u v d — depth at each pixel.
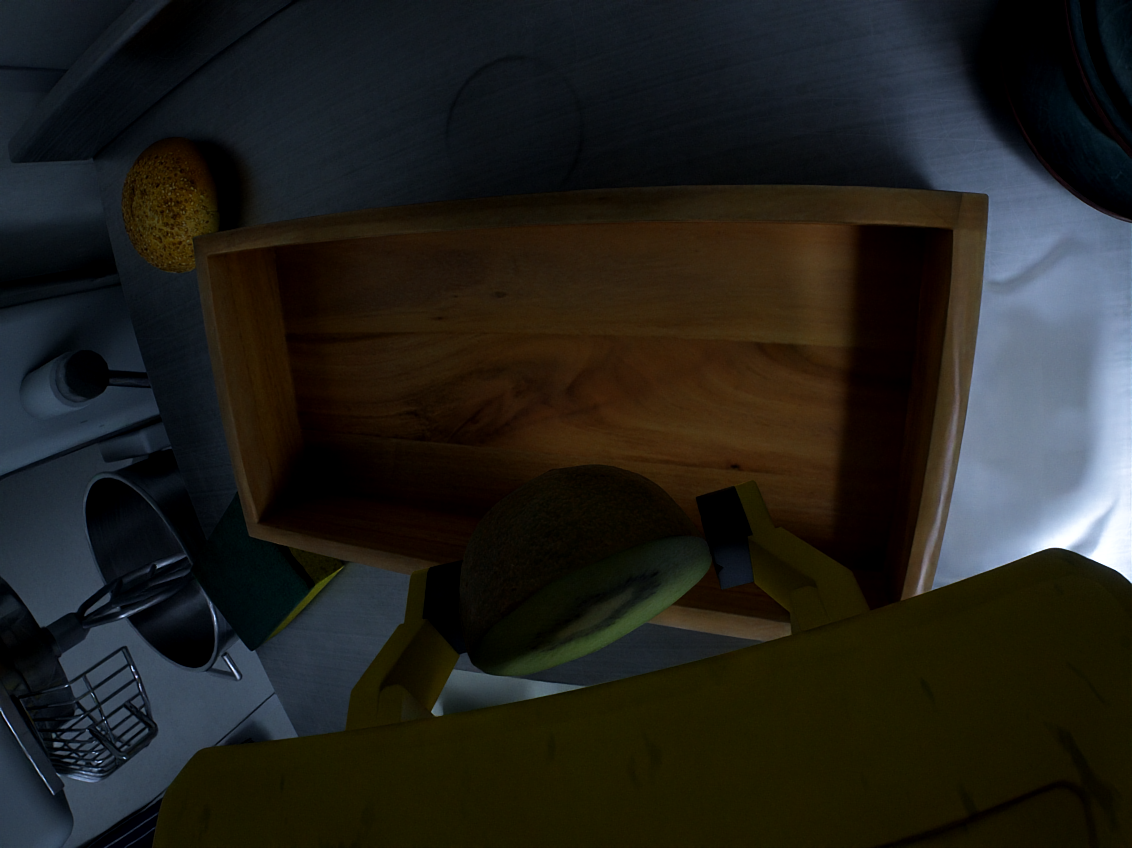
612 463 0.254
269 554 0.323
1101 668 0.077
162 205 0.270
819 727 0.088
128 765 0.863
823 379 0.214
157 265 0.296
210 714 1.042
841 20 0.181
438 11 0.227
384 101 0.248
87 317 0.500
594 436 0.252
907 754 0.080
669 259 0.219
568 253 0.231
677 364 0.231
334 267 0.271
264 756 0.110
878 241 0.193
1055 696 0.077
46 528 0.811
